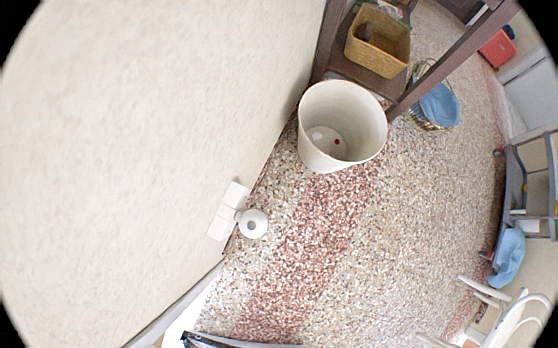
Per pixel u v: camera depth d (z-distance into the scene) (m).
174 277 0.254
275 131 0.525
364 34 0.445
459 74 0.767
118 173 0.092
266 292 0.641
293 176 0.688
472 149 0.702
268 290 0.642
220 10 0.094
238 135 0.277
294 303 0.635
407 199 0.675
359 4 0.491
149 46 0.067
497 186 0.675
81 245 0.069
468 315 0.579
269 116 0.388
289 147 0.700
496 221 0.649
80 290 0.066
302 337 0.614
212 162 0.234
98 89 0.053
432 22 0.841
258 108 0.299
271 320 0.626
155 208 0.150
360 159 0.496
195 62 0.112
